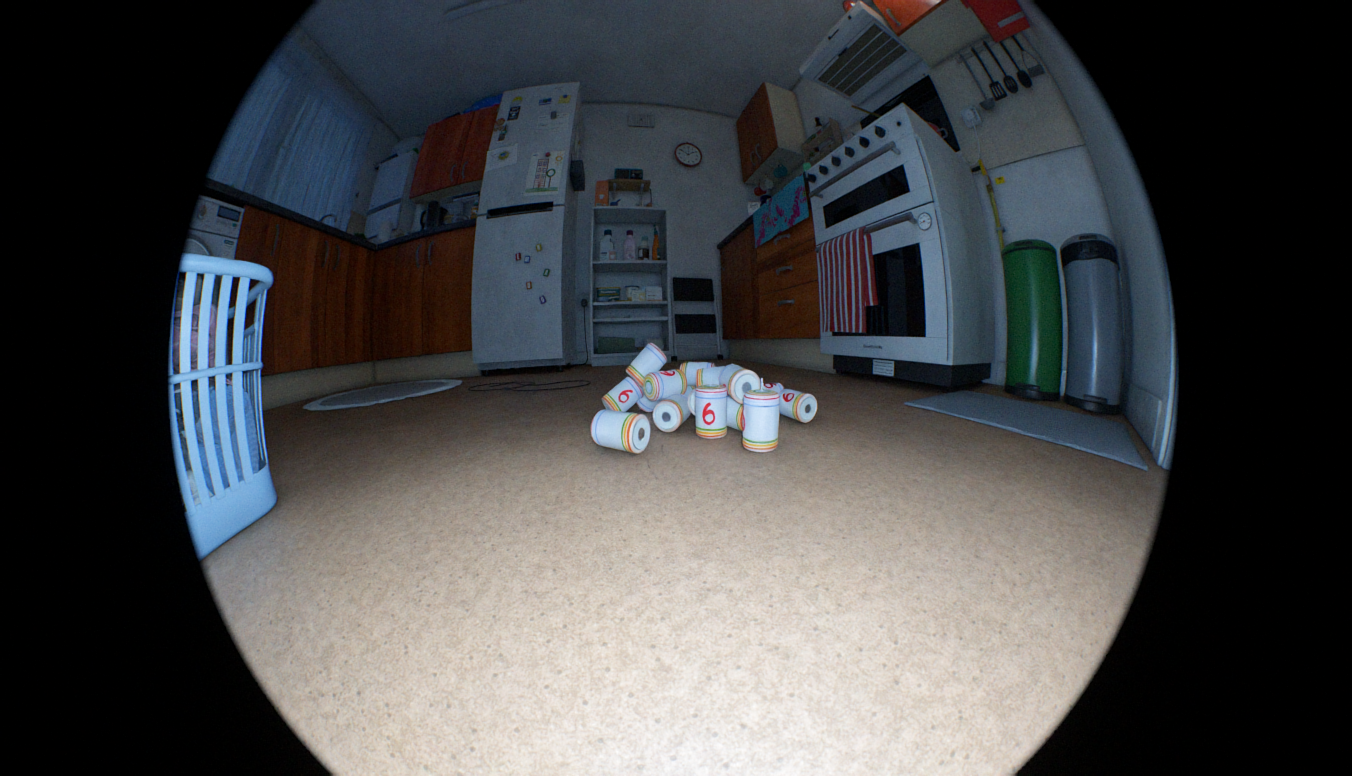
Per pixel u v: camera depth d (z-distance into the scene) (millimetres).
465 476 266
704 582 148
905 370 752
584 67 1386
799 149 1639
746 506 231
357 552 101
